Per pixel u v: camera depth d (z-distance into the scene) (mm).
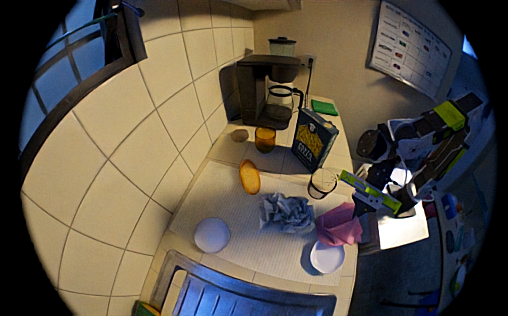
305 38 607
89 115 111
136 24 123
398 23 265
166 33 198
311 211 373
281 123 603
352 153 1156
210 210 397
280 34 627
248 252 321
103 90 124
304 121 403
